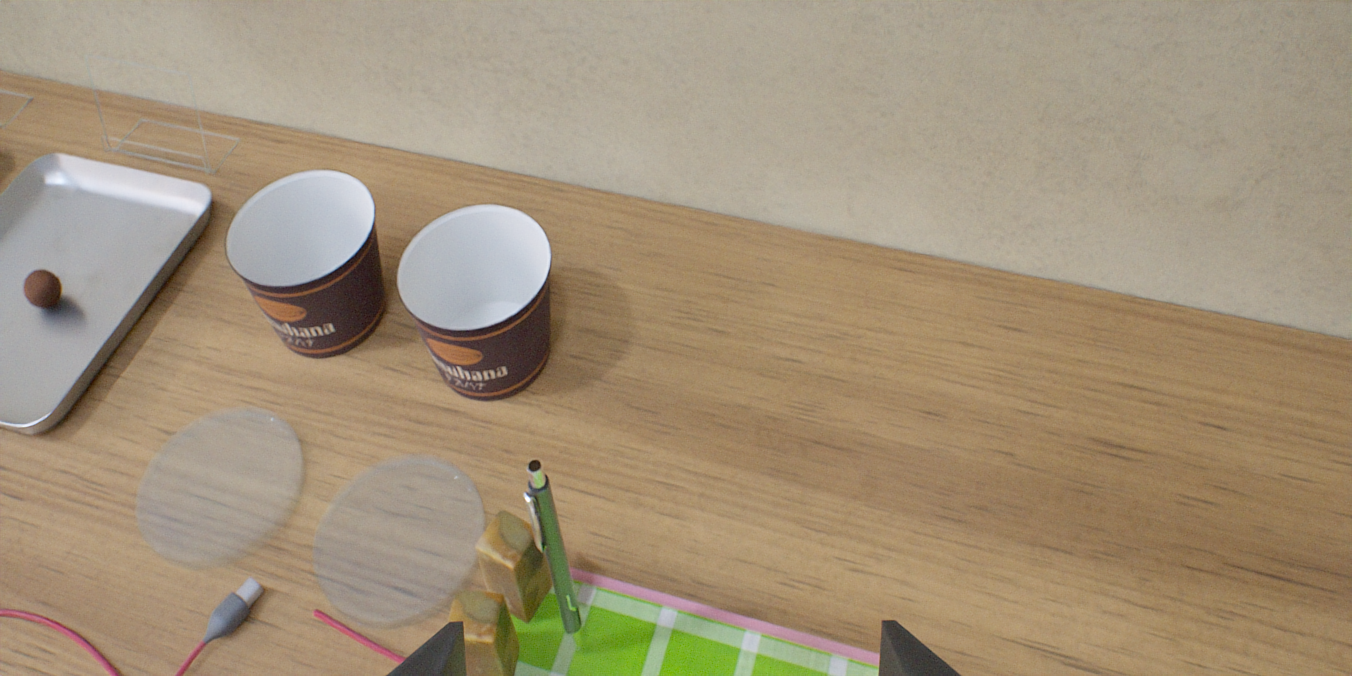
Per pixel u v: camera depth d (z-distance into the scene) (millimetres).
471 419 675
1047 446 638
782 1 648
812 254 742
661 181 774
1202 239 663
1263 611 568
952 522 611
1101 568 589
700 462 645
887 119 679
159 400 698
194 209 800
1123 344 679
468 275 710
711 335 704
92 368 701
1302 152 605
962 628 573
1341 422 635
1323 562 583
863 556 602
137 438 681
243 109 866
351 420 680
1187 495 612
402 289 651
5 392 708
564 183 800
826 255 740
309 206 727
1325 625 562
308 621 598
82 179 825
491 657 535
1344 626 561
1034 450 636
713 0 663
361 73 799
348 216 730
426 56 767
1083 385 662
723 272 736
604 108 747
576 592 594
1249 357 668
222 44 825
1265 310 682
